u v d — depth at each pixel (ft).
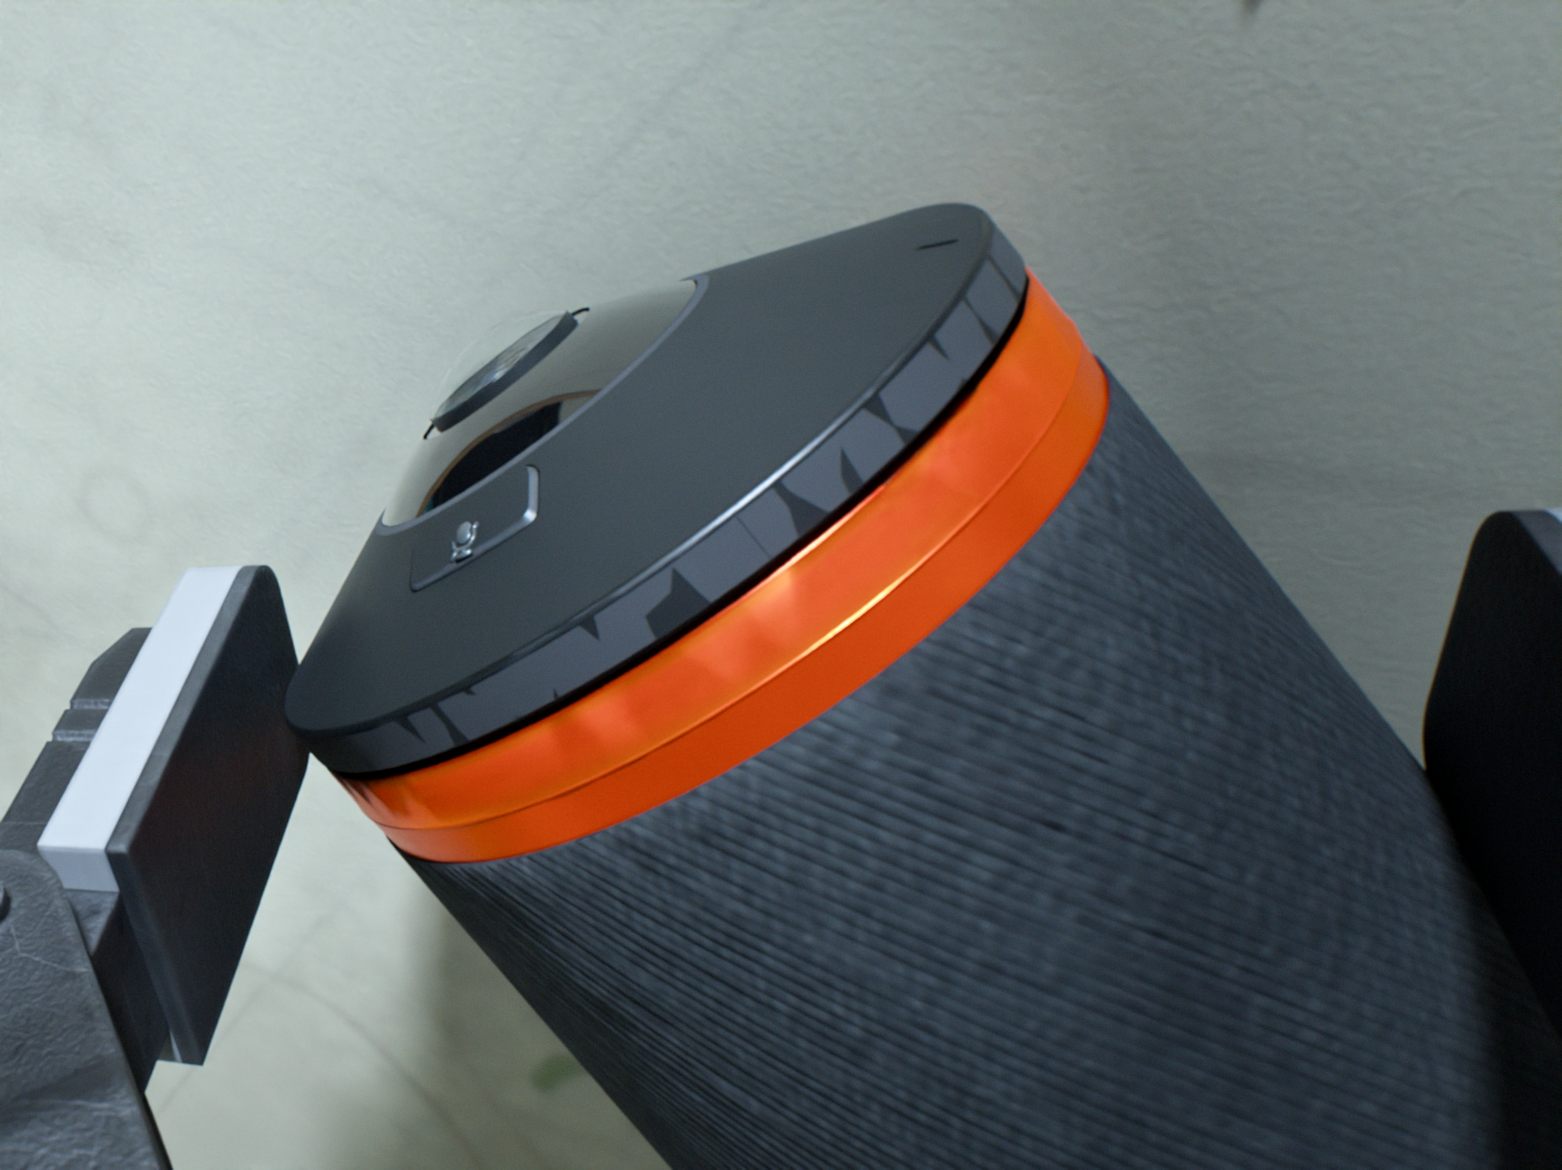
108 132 0.493
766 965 0.286
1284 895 0.268
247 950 0.685
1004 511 0.262
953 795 0.264
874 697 0.262
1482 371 0.336
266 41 0.447
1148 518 0.274
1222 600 0.277
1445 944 0.277
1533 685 0.263
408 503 0.346
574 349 0.322
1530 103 0.309
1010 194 0.367
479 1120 0.663
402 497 0.351
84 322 0.540
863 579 0.259
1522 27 0.304
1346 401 0.353
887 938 0.274
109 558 0.598
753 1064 0.300
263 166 0.469
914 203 0.379
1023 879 0.266
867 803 0.267
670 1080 0.321
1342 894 0.271
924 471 0.259
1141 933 0.266
